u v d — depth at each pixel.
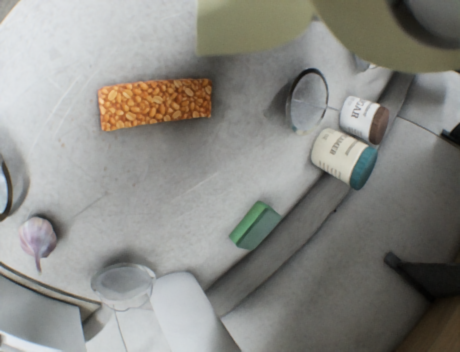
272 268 0.402
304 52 0.249
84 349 0.371
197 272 0.380
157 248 0.287
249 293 0.393
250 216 0.354
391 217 0.335
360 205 0.394
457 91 0.309
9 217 0.128
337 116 0.380
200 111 0.203
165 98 0.176
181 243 0.310
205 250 0.354
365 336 0.229
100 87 0.147
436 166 0.307
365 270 0.312
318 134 0.369
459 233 0.199
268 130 0.290
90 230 0.208
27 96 0.103
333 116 0.371
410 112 0.419
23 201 0.138
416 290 0.218
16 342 0.181
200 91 0.191
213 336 0.240
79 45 0.113
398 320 0.207
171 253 0.309
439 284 0.149
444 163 0.292
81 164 0.170
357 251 0.344
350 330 0.255
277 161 0.338
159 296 0.297
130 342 0.450
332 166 0.343
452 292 0.116
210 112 0.211
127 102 0.158
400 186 0.354
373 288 0.281
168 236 0.287
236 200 0.329
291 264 0.407
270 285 0.401
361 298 0.283
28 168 0.131
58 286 0.207
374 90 0.440
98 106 0.154
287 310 0.348
